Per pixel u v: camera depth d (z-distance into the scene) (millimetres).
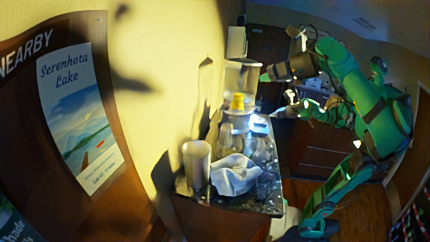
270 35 2659
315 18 2140
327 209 582
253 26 2682
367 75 2001
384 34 786
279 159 1939
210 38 724
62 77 111
